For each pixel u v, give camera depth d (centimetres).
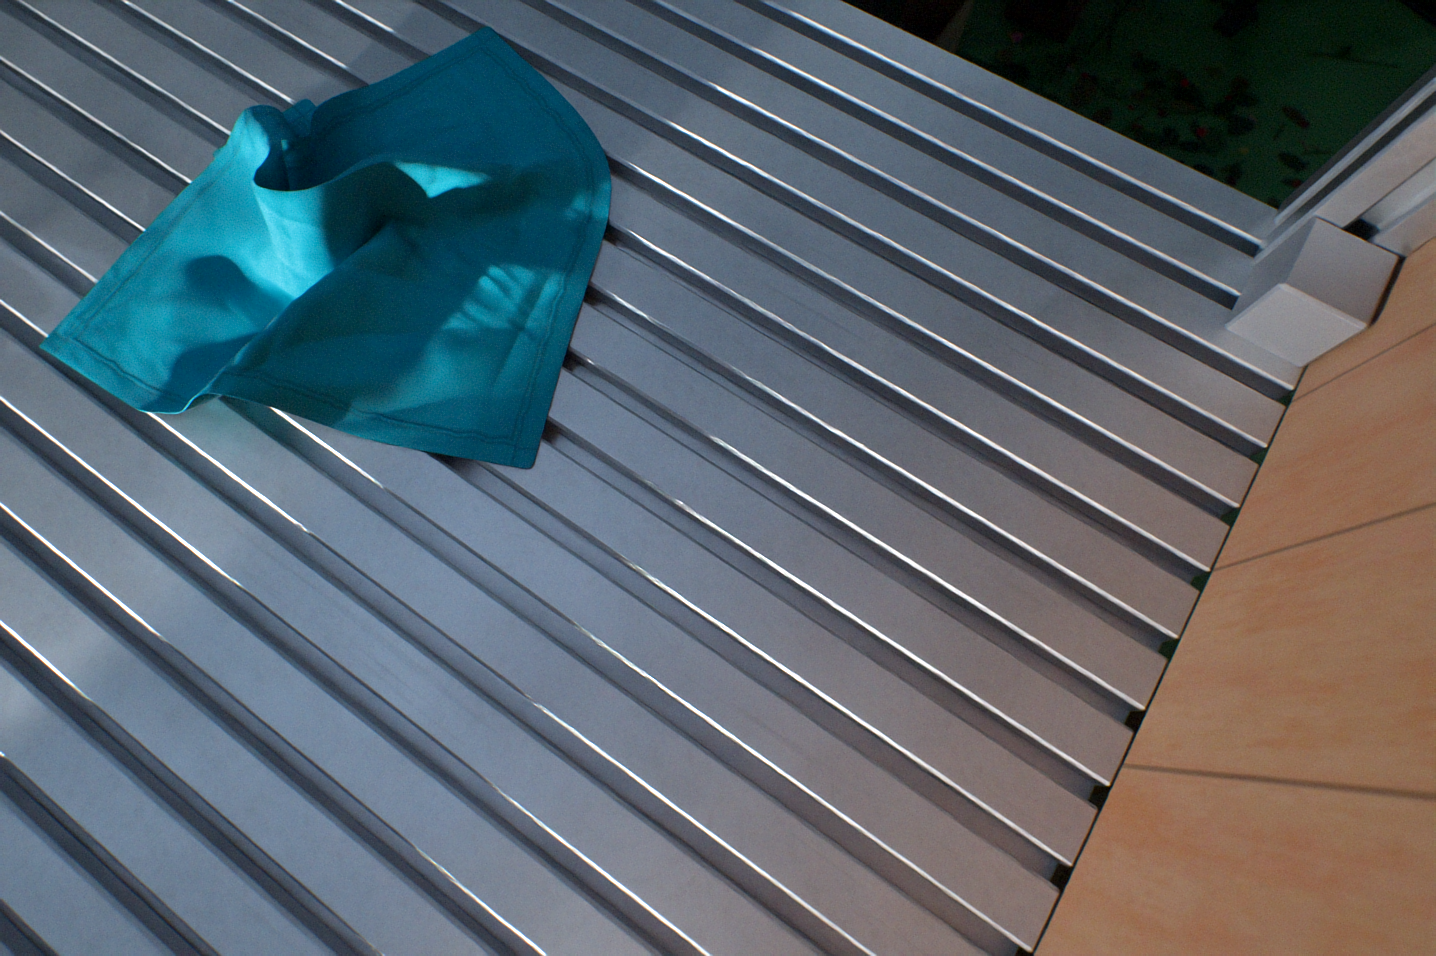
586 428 32.1
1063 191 35.8
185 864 26.8
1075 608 29.5
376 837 28.2
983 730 29.2
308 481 31.5
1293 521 26.7
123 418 33.2
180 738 28.2
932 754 27.8
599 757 29.0
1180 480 31.5
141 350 33.3
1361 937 15.5
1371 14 153.1
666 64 38.8
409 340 33.3
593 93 39.0
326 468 32.9
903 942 25.9
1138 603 29.5
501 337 33.4
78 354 33.4
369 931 26.1
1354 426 26.7
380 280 32.7
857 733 29.2
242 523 30.9
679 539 30.5
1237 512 119.7
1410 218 29.1
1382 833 16.4
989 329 33.5
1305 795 19.0
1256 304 31.4
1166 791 24.3
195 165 36.8
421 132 37.1
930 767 27.7
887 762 28.8
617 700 28.5
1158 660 28.8
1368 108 145.4
